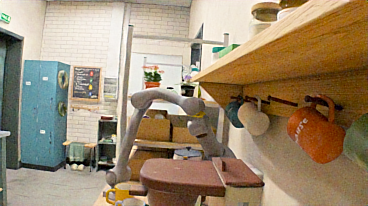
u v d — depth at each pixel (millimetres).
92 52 3979
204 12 2356
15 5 2996
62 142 3777
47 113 3410
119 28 3945
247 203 411
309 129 382
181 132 1274
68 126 3981
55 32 3931
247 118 697
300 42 250
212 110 1689
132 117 943
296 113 435
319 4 170
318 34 212
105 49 3989
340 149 369
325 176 450
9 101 3279
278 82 679
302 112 424
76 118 3986
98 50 3985
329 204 424
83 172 3655
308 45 258
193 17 3402
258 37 304
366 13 149
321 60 331
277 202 642
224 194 414
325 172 452
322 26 189
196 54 3428
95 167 3987
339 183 406
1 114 3275
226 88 1001
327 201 432
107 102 4012
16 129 3301
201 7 2602
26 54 3454
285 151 636
